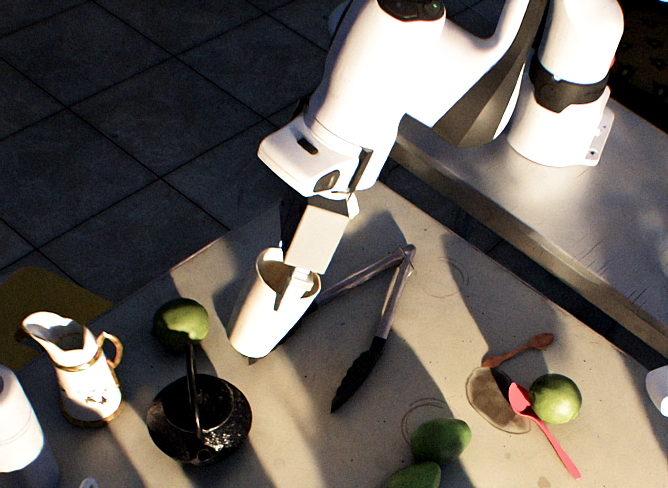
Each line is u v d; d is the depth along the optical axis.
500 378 1.059
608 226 1.224
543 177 1.259
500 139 1.291
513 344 1.094
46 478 0.848
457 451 0.943
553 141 1.246
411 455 0.976
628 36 2.146
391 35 0.663
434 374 1.045
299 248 0.801
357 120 0.717
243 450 0.941
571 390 0.993
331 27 2.630
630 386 1.090
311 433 0.968
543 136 1.244
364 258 1.131
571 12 1.090
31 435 0.785
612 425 1.050
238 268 1.084
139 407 0.948
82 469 0.895
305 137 0.732
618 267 1.180
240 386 0.986
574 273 1.193
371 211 1.183
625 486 1.004
